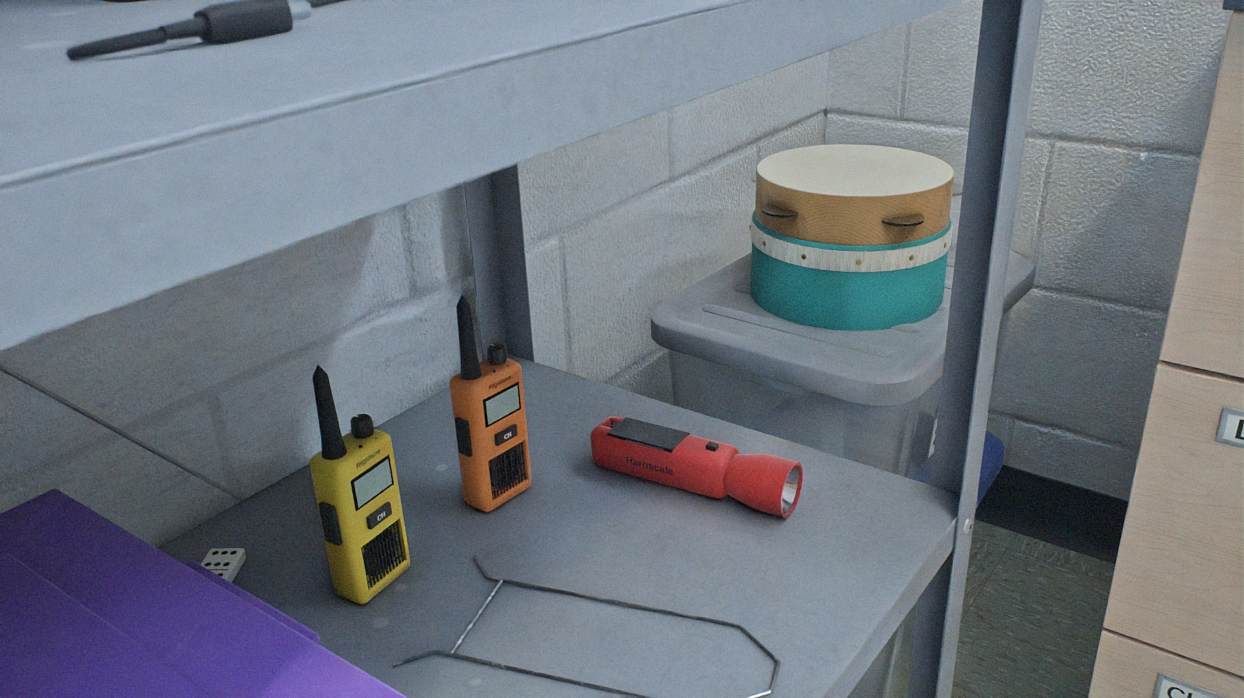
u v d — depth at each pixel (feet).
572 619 2.089
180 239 0.643
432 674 1.963
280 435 2.670
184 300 2.359
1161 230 4.135
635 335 3.927
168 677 1.380
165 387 2.371
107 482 2.311
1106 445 4.608
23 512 1.763
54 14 1.177
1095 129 4.141
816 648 1.988
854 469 2.551
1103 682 2.817
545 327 3.465
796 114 4.572
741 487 2.363
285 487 2.571
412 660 1.993
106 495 2.316
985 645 4.315
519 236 2.999
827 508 2.405
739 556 2.255
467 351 2.279
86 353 2.202
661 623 2.069
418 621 2.101
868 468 2.552
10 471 2.129
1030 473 4.865
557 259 3.432
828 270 3.258
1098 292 4.372
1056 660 4.221
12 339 0.575
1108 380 4.488
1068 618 4.445
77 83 0.786
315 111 0.702
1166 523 2.546
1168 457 2.482
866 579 2.169
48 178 0.571
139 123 0.654
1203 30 3.795
